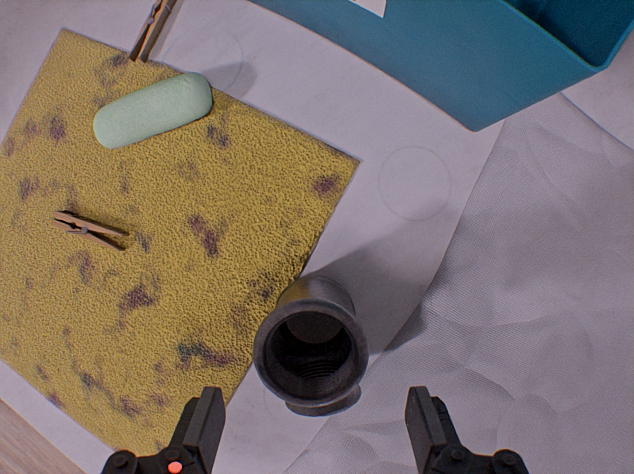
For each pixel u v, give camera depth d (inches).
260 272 9.18
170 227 9.35
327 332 9.16
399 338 9.01
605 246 8.72
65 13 9.81
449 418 4.96
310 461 9.06
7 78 9.89
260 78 9.37
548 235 8.84
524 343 8.83
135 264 9.39
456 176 9.06
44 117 9.67
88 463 9.48
